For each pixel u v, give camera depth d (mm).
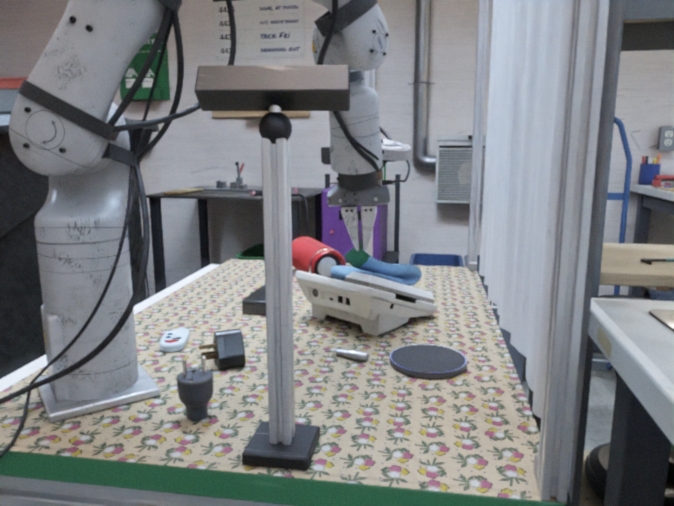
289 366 487
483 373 685
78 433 543
